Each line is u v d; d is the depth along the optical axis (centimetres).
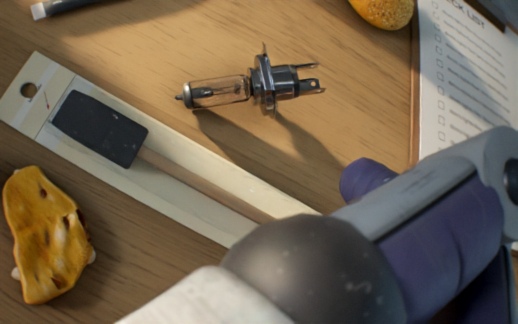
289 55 33.1
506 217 5.9
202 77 29.7
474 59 42.6
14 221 21.7
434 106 37.2
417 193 5.6
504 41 47.4
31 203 22.4
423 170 6.2
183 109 28.4
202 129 28.5
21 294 21.4
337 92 33.7
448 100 38.3
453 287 5.3
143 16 29.4
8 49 25.1
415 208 5.4
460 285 5.6
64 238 22.3
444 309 6.6
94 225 24.2
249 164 29.0
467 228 5.4
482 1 46.2
